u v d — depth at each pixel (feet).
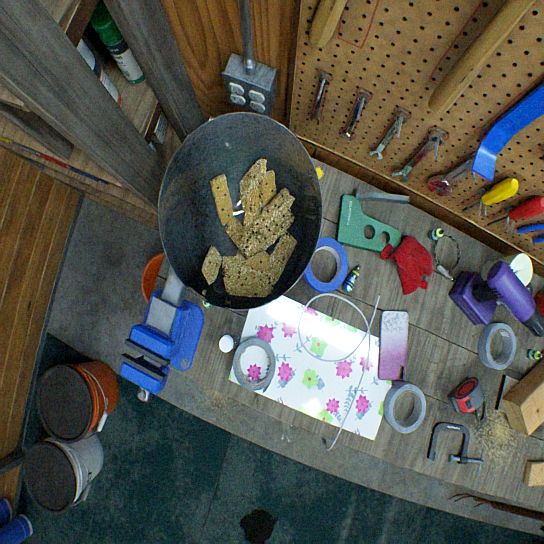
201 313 2.826
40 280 5.475
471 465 2.958
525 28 1.035
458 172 2.095
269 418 5.878
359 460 5.820
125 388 5.908
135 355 5.949
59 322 5.986
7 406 5.195
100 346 5.958
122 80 2.536
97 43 2.328
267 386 2.947
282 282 2.485
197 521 5.739
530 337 3.041
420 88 1.652
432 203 3.006
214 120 1.977
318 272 3.088
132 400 5.893
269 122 1.999
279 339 3.040
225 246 2.720
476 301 2.823
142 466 5.808
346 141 2.531
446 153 2.059
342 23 1.489
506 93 1.369
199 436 5.853
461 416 2.993
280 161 2.383
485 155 1.682
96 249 6.080
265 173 2.362
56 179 4.964
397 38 1.423
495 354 3.032
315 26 1.452
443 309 3.064
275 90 2.384
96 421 5.055
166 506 5.757
